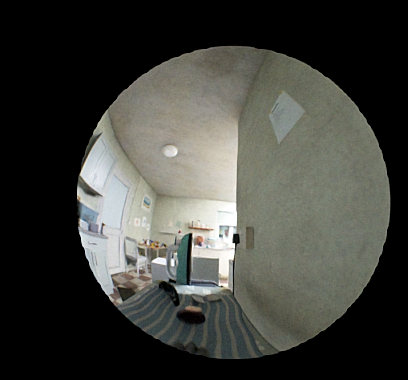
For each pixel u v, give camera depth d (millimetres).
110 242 1020
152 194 2960
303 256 178
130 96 345
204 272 682
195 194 3318
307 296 126
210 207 3650
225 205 3794
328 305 67
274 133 331
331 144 124
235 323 161
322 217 152
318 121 140
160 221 3087
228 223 3683
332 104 81
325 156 144
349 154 90
